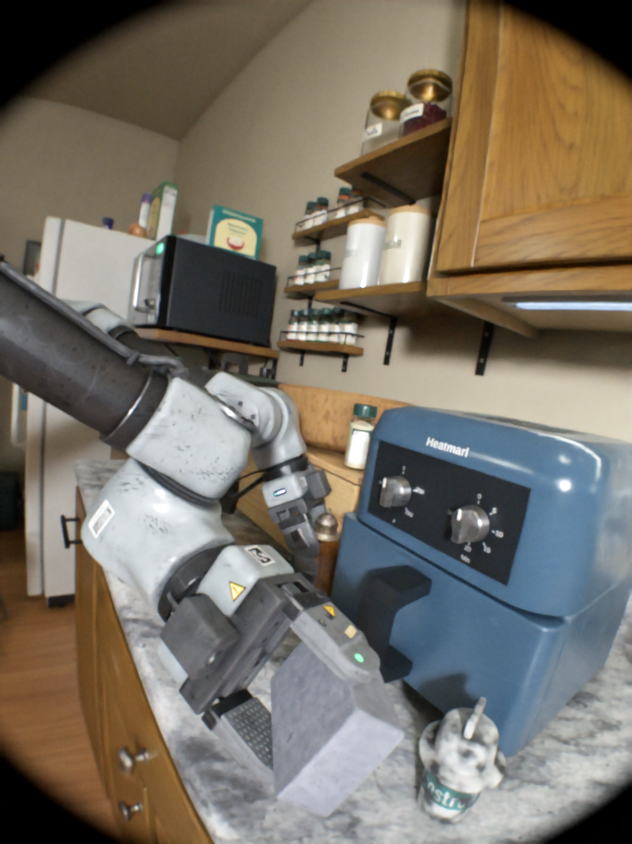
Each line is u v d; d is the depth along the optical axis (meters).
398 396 0.986
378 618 0.355
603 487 0.302
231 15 1.500
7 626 1.524
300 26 1.459
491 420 0.423
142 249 1.632
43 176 2.309
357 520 0.481
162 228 1.724
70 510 1.669
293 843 0.247
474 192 0.457
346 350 1.053
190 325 1.218
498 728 0.318
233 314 1.292
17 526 2.388
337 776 0.193
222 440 0.285
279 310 1.463
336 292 0.868
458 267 0.476
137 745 0.461
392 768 0.326
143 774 0.445
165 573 0.253
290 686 0.256
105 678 0.651
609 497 0.304
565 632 0.310
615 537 0.340
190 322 1.216
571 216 0.369
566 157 0.375
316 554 0.520
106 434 0.262
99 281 1.562
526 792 0.306
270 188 1.565
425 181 0.848
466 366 0.837
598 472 0.303
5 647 1.406
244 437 0.304
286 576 0.260
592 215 0.352
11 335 0.208
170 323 1.181
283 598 0.230
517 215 0.415
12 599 1.703
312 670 0.248
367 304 0.881
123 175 2.597
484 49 0.438
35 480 1.563
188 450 0.272
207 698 0.228
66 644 1.520
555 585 0.307
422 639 0.390
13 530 2.327
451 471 0.373
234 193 1.856
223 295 1.259
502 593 0.328
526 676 0.306
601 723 0.393
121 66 1.884
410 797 0.298
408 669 0.396
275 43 1.629
